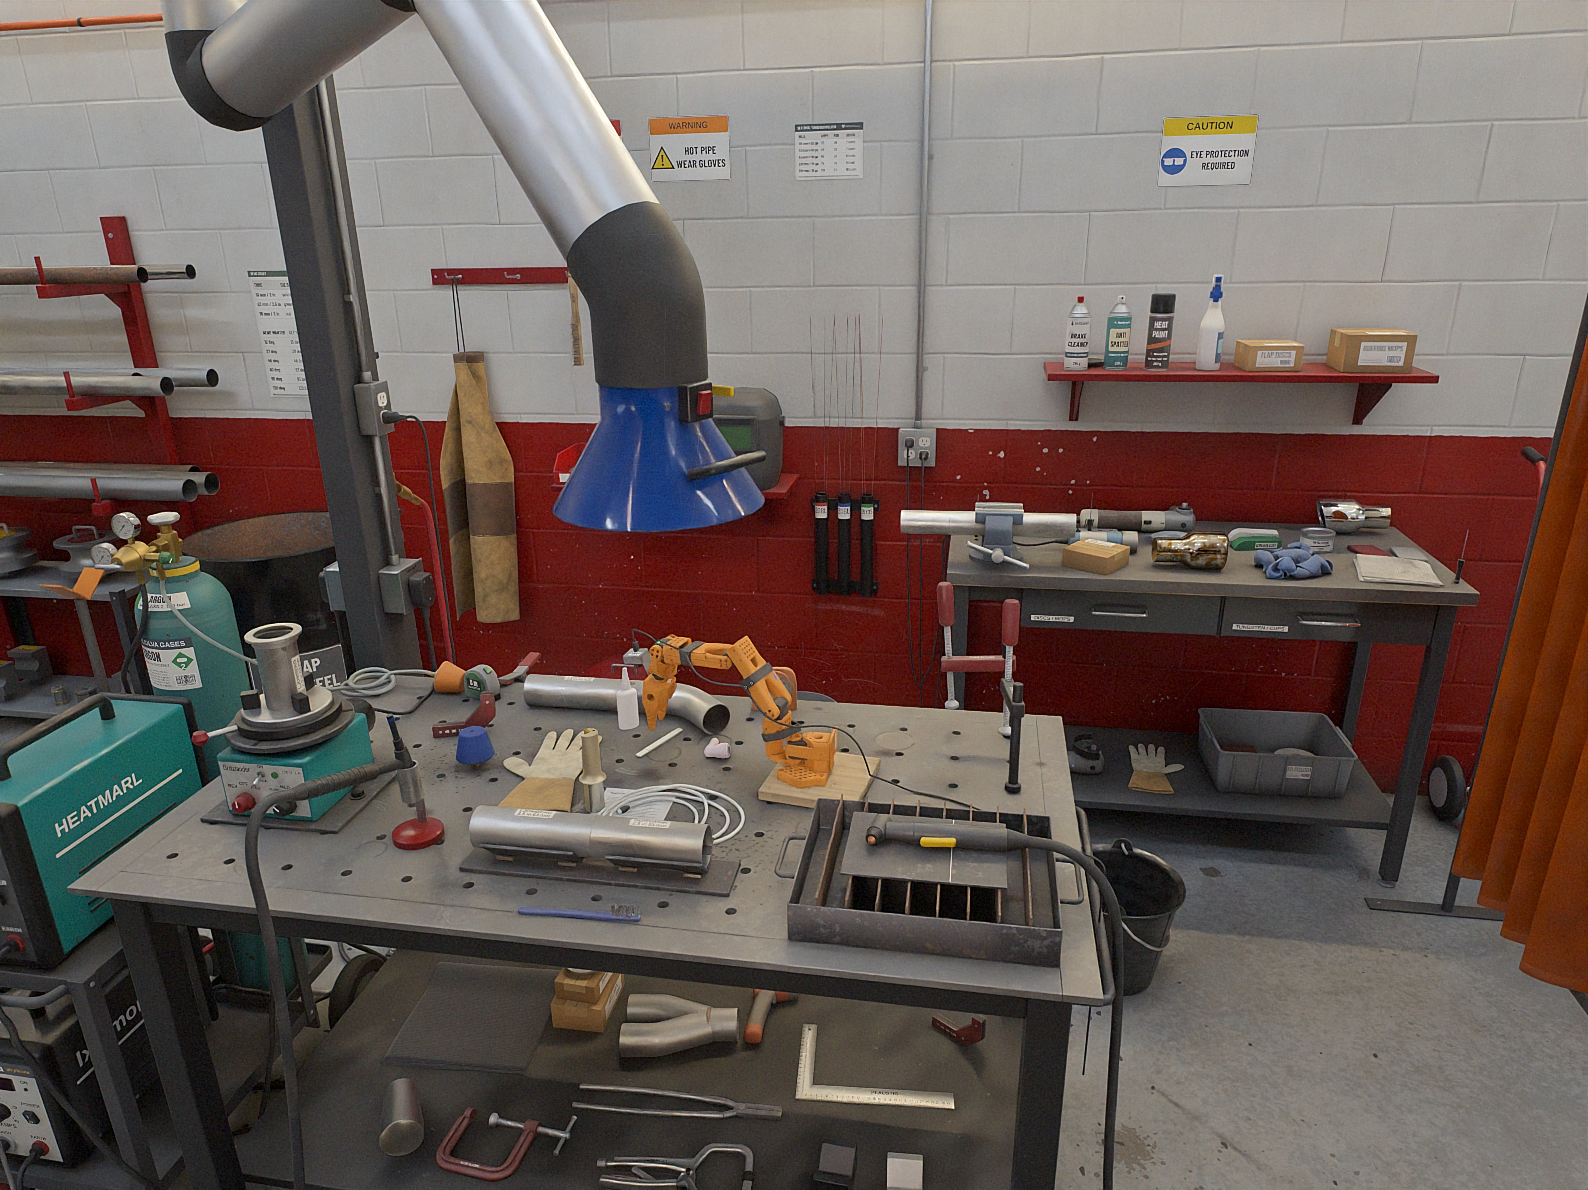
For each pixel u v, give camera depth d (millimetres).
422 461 3650
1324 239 2912
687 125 3111
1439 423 3020
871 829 1495
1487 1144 2142
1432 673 2724
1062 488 3280
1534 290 2862
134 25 3308
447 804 1779
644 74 3085
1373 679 3309
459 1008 2250
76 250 3612
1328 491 3139
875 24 2930
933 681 3586
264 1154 1909
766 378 3330
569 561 3680
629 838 1533
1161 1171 2097
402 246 3398
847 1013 2218
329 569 2455
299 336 2234
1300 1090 2282
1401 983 2590
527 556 3703
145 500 3689
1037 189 3000
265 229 3462
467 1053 2124
